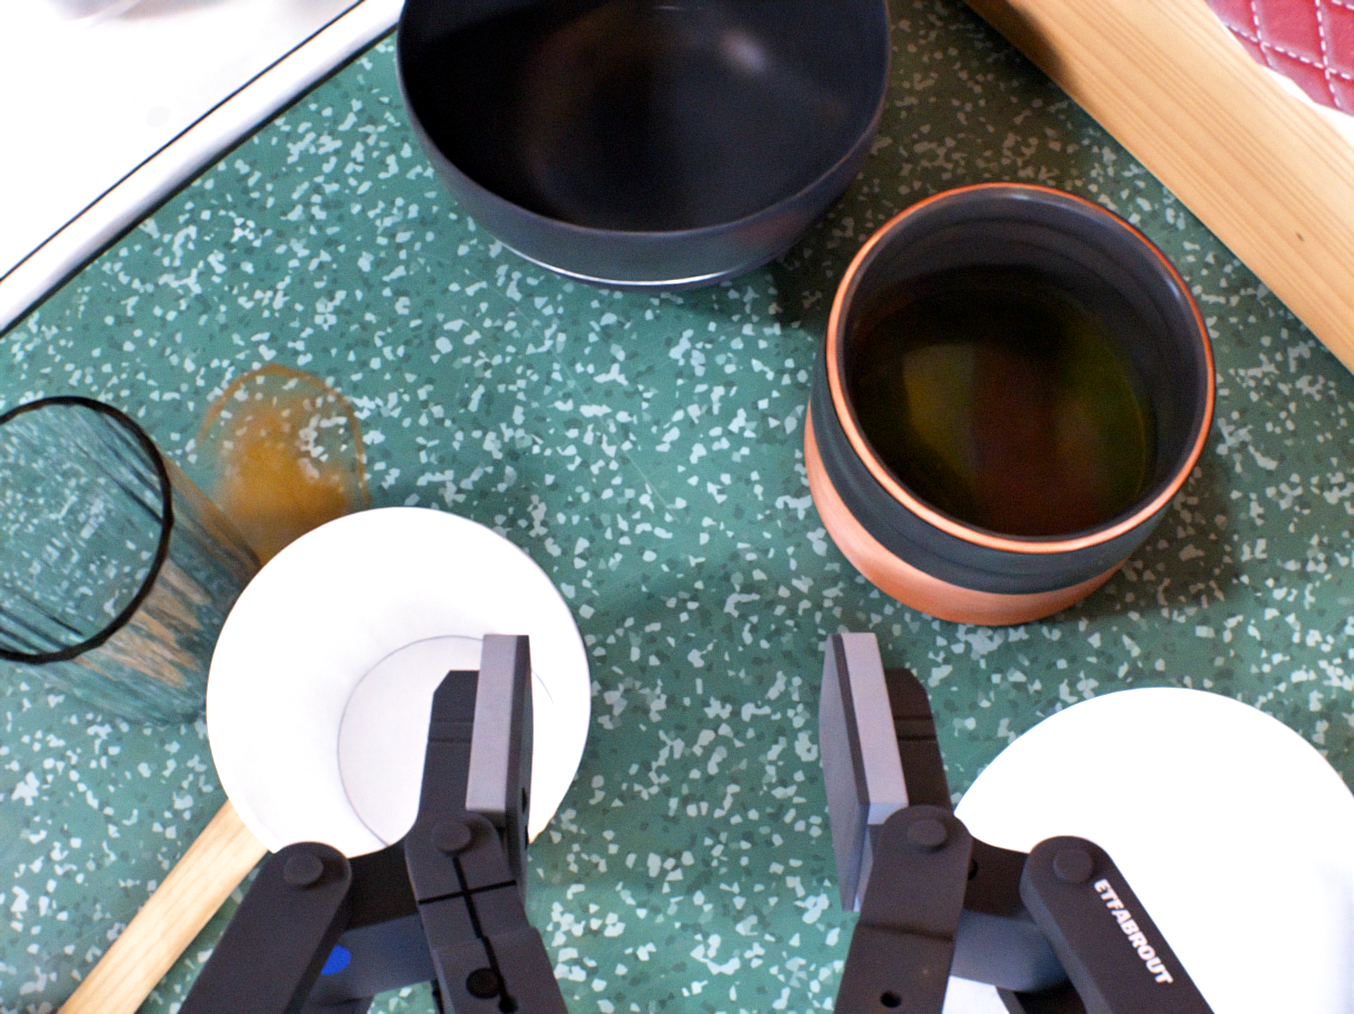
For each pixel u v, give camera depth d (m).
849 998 0.164
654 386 0.452
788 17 0.454
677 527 0.439
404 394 0.454
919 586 0.403
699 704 0.424
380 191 0.475
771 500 0.441
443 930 0.177
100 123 0.503
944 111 0.479
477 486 0.444
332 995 0.188
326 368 0.457
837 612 0.431
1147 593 0.430
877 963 0.168
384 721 0.417
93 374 0.459
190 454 0.450
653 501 0.442
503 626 0.405
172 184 0.480
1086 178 0.471
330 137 0.482
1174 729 0.375
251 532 0.442
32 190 0.495
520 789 0.203
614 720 0.423
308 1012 0.188
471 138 0.445
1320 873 0.366
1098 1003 0.171
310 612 0.377
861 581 0.433
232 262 0.469
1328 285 0.427
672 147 0.464
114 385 0.457
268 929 0.175
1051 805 0.390
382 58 0.491
